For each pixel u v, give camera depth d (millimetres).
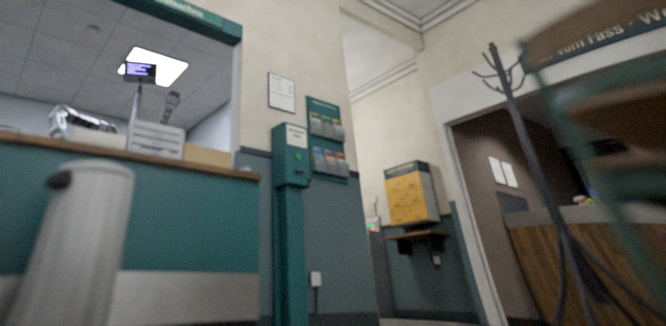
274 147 2882
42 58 4550
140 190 1987
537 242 4193
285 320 2369
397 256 5397
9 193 1683
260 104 3031
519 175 5174
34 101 5415
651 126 1492
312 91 3458
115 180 1544
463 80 4507
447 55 4767
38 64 4658
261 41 3326
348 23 5198
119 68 4741
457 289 4669
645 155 959
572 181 6050
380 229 5687
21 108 5295
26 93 5263
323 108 3432
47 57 4533
